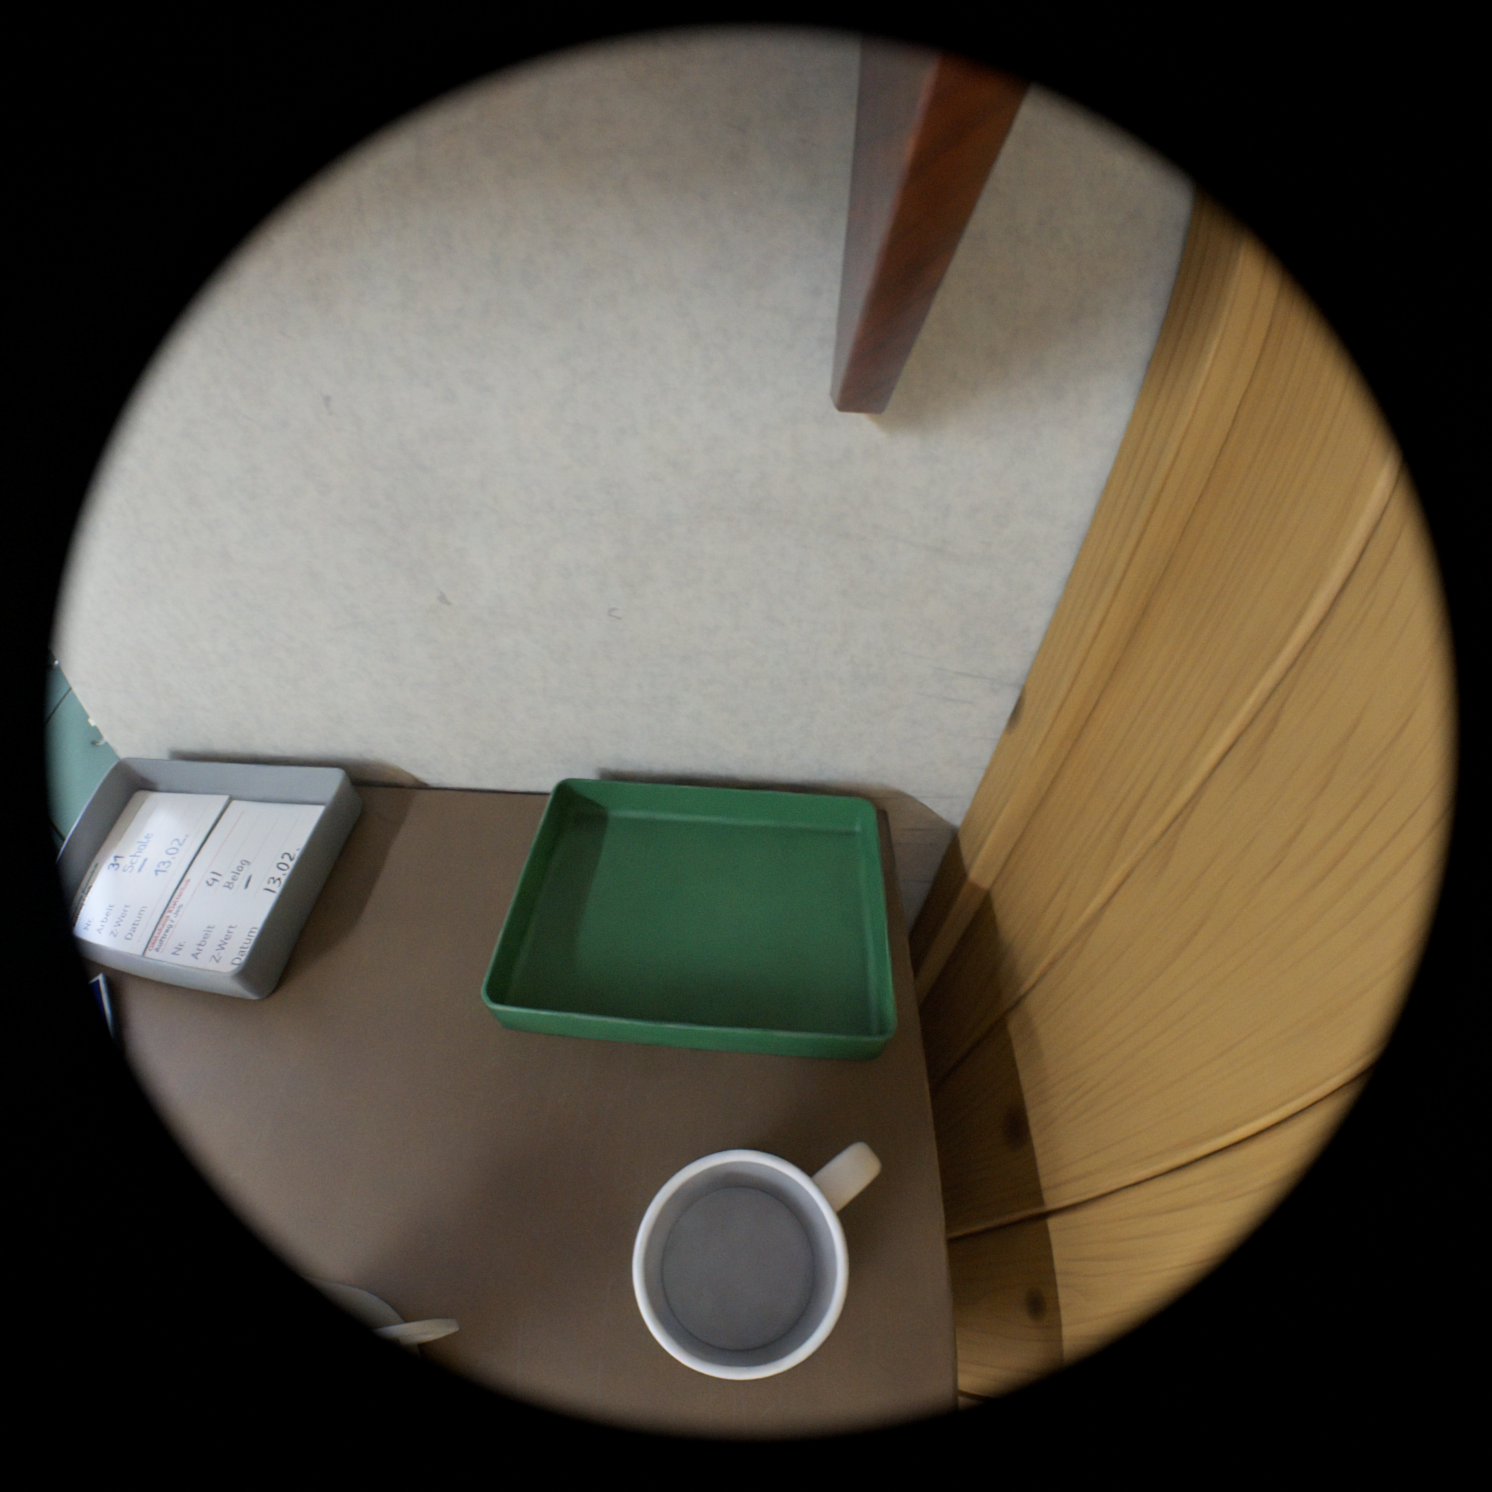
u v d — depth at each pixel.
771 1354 0.207
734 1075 0.345
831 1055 0.344
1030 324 0.256
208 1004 0.348
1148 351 0.259
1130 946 0.302
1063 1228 0.327
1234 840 0.235
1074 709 0.351
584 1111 0.327
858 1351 0.250
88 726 1.082
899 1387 0.236
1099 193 0.215
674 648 0.391
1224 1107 0.220
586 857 0.440
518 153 0.213
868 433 0.295
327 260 0.236
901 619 0.371
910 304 0.181
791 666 0.398
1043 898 0.402
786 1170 0.233
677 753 0.460
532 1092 0.332
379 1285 0.254
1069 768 0.377
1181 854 0.268
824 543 0.337
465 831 0.458
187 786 0.462
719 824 0.464
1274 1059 0.199
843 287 0.235
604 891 0.421
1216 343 0.212
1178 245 0.224
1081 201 0.218
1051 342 0.260
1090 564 0.316
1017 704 0.404
